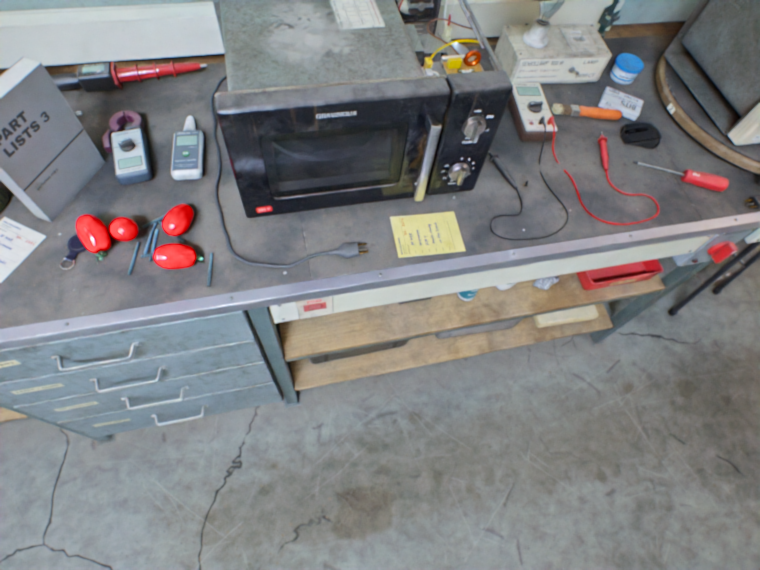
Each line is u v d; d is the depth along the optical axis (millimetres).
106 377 1022
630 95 1180
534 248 951
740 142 1056
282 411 1635
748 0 1001
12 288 807
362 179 885
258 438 1584
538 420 1705
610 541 1534
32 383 961
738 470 1685
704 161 1123
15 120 737
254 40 767
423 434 1643
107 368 980
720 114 1117
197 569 1390
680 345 1907
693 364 1871
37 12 989
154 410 1308
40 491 1447
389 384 1717
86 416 1223
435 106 750
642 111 1189
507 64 1166
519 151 1078
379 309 1321
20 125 748
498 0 1172
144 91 1059
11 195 895
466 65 828
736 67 1050
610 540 1536
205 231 898
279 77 730
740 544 1567
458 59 812
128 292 824
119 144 920
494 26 1227
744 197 1079
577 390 1773
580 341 1873
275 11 809
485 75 756
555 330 1696
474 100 757
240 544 1432
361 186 895
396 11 843
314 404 1657
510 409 1715
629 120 1168
